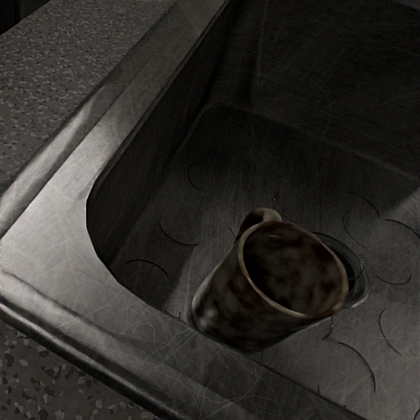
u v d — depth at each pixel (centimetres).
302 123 47.5
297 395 12.8
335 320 32.8
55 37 26.8
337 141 46.5
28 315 14.1
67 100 22.5
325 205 40.7
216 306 28.4
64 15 28.8
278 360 30.6
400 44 36.7
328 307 24.3
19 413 12.5
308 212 40.0
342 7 37.5
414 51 36.3
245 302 25.1
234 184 42.1
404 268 36.2
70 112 21.8
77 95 22.8
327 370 30.1
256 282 32.7
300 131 48.0
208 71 40.1
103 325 14.2
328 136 46.8
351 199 41.4
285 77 45.1
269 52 44.3
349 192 41.9
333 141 46.7
